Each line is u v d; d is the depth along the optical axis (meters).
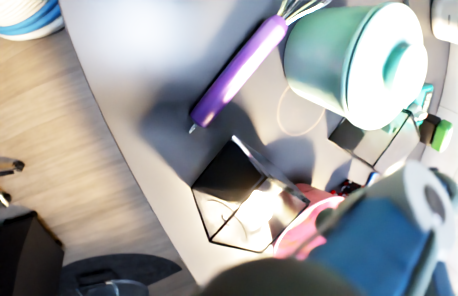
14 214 0.992
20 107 0.792
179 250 0.277
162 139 0.192
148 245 1.516
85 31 0.129
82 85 0.876
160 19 0.145
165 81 0.168
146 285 1.747
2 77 0.688
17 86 0.746
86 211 1.185
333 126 0.272
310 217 0.329
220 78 0.168
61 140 0.946
